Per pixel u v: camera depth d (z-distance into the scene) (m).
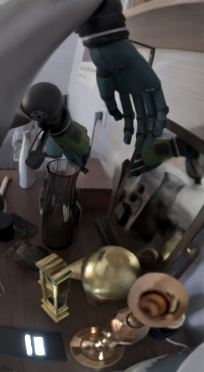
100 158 0.900
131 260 0.295
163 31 0.251
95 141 0.964
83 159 0.478
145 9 0.171
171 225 0.315
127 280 0.272
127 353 0.257
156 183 0.360
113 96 0.270
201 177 0.264
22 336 0.246
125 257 0.297
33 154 0.315
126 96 0.282
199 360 0.093
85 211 0.603
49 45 0.083
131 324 0.146
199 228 0.261
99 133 0.910
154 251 0.347
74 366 0.218
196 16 0.127
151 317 0.114
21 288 0.349
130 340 0.143
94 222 0.571
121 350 0.258
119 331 0.148
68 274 0.224
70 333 0.286
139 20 0.225
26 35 0.063
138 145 0.301
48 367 0.204
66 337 0.276
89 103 1.061
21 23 0.058
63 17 0.082
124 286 0.269
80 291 0.378
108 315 0.336
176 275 0.294
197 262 0.256
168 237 0.318
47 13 0.069
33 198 0.605
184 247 0.283
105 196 0.597
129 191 0.441
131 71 0.217
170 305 0.127
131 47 0.182
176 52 0.372
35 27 0.065
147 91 0.255
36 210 0.563
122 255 0.300
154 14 0.176
